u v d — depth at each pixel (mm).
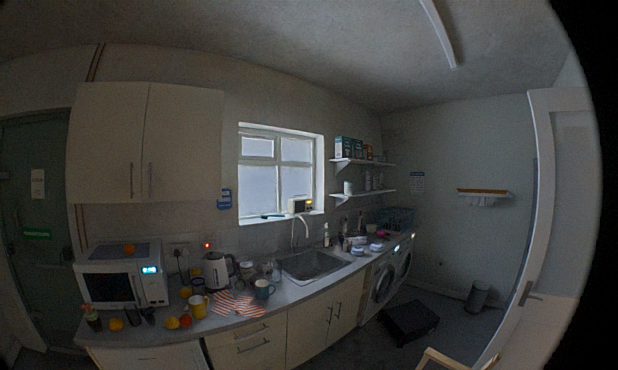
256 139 1594
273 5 748
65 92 630
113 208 886
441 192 1767
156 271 705
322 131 1805
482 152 1278
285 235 1575
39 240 585
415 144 2062
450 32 613
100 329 404
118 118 670
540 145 249
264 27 938
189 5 671
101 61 751
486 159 1239
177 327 596
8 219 385
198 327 624
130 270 637
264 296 875
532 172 699
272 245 1506
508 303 650
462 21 473
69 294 680
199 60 1143
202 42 1031
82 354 557
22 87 363
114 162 674
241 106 1343
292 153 1805
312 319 1009
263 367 814
